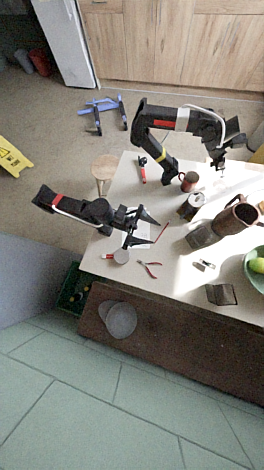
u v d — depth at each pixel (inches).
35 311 36.01
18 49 100.82
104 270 26.13
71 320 39.91
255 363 29.07
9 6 72.77
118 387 22.80
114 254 25.81
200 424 20.66
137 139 20.14
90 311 34.32
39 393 18.43
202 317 32.30
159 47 67.17
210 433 19.79
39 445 13.76
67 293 47.75
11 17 86.75
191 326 31.89
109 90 90.15
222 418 22.74
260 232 26.35
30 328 31.08
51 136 80.31
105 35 68.35
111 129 78.73
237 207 23.02
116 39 68.58
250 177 30.22
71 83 90.25
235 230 22.20
